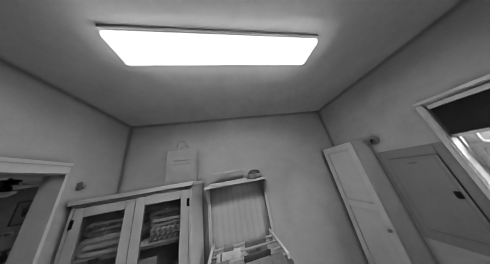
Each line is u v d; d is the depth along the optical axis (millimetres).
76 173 867
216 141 1488
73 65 693
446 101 800
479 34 673
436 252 898
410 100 945
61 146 804
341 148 1322
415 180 954
